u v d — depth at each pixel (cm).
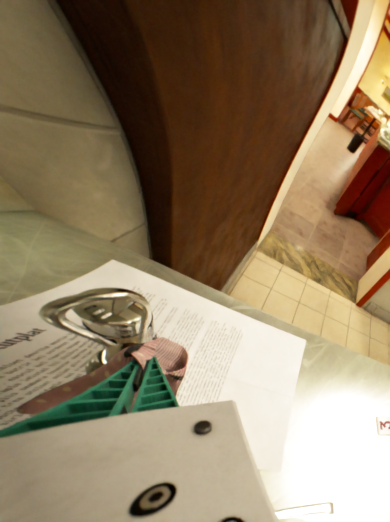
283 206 182.1
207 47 25.2
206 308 28.5
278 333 35.0
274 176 88.3
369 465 34.7
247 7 28.6
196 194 37.5
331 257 193.6
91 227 26.0
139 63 21.1
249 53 31.1
